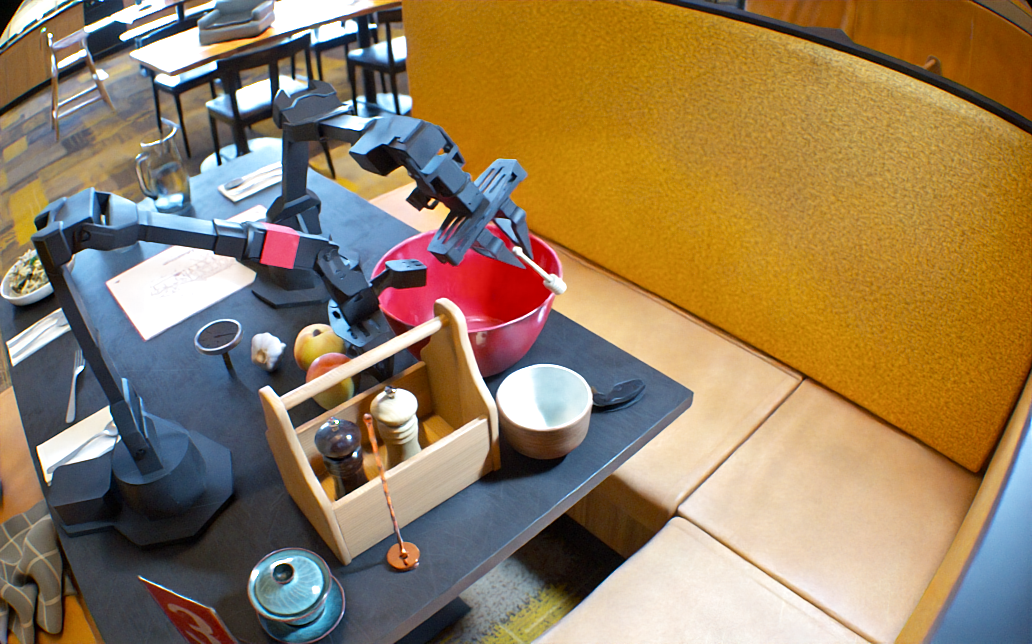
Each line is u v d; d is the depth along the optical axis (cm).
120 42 648.0
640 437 99.2
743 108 130.1
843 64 110.4
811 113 119.5
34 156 418.7
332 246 84.1
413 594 79.9
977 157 97.6
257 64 275.6
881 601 106.0
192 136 397.6
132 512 86.9
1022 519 31.1
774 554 116.2
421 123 77.1
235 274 134.6
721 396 148.0
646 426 100.6
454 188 80.9
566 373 97.4
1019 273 99.3
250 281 132.3
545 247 110.6
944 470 127.5
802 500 125.5
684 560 116.7
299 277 126.1
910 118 104.8
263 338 109.2
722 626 106.4
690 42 132.0
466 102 192.4
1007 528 30.9
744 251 146.5
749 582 112.4
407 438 86.1
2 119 550.0
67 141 429.5
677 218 156.5
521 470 94.9
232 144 380.0
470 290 120.0
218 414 103.9
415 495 86.1
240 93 312.6
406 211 214.8
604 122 158.8
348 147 363.5
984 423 117.2
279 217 120.0
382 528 84.8
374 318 89.6
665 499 128.5
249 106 295.4
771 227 138.2
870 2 266.3
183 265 138.3
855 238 124.2
